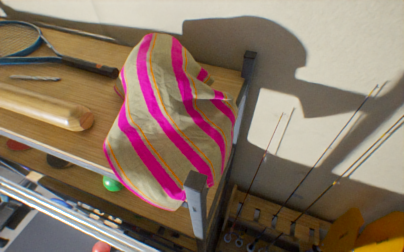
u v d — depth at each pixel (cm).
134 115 42.6
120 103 53.6
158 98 41.3
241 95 57.6
